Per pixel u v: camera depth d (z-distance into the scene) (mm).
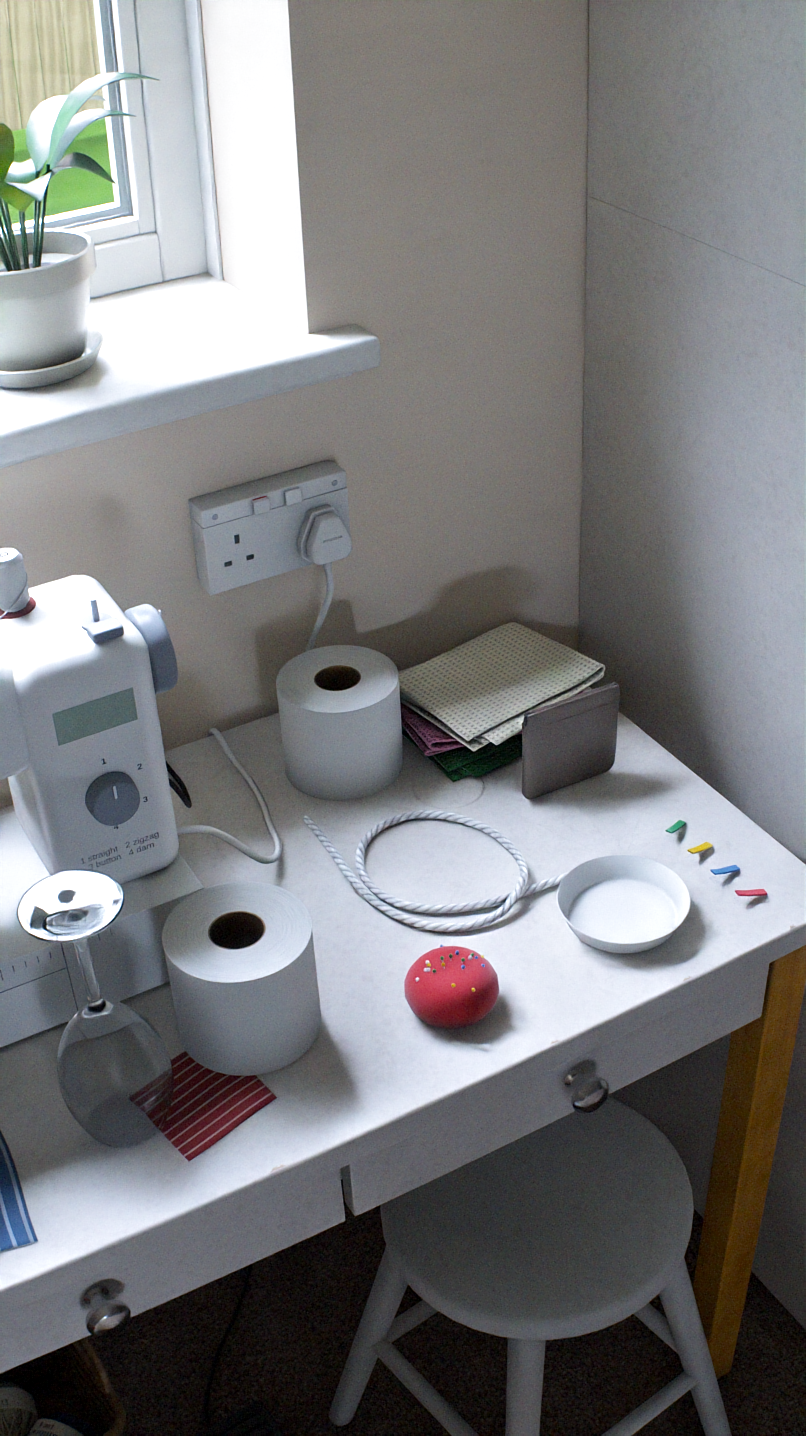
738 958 1244
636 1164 1445
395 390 1457
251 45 1291
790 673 1422
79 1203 1053
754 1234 1565
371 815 1406
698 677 1558
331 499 1440
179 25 1384
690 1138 1881
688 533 1494
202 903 1162
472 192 1390
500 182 1400
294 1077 1150
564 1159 1455
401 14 1263
